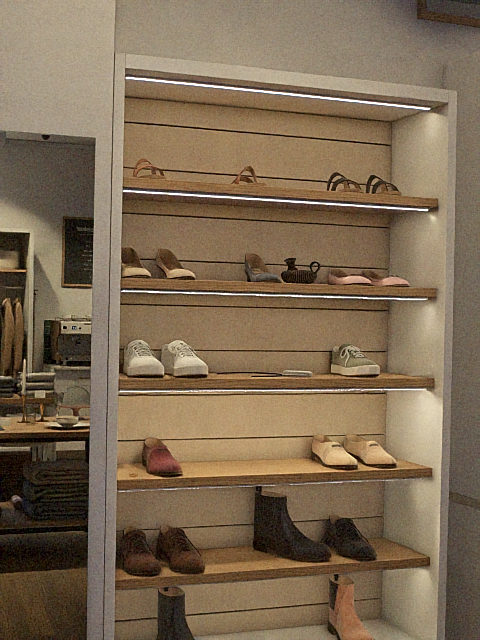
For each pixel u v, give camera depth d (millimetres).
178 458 3255
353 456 3347
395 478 3204
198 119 3265
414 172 3366
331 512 3446
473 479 3379
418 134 3345
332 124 3429
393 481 3461
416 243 3347
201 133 3269
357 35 3481
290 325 3385
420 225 3325
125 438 3194
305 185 3398
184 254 3254
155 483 2914
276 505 3237
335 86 3041
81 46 2697
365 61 3492
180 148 3245
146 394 3218
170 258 3181
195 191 2949
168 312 3238
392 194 3190
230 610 3323
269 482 3036
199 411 3278
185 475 2979
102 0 2715
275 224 3362
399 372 3437
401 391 3422
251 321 3336
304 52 3412
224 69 2918
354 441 3437
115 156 2811
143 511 3217
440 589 3189
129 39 3203
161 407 3234
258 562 3119
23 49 2644
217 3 3303
